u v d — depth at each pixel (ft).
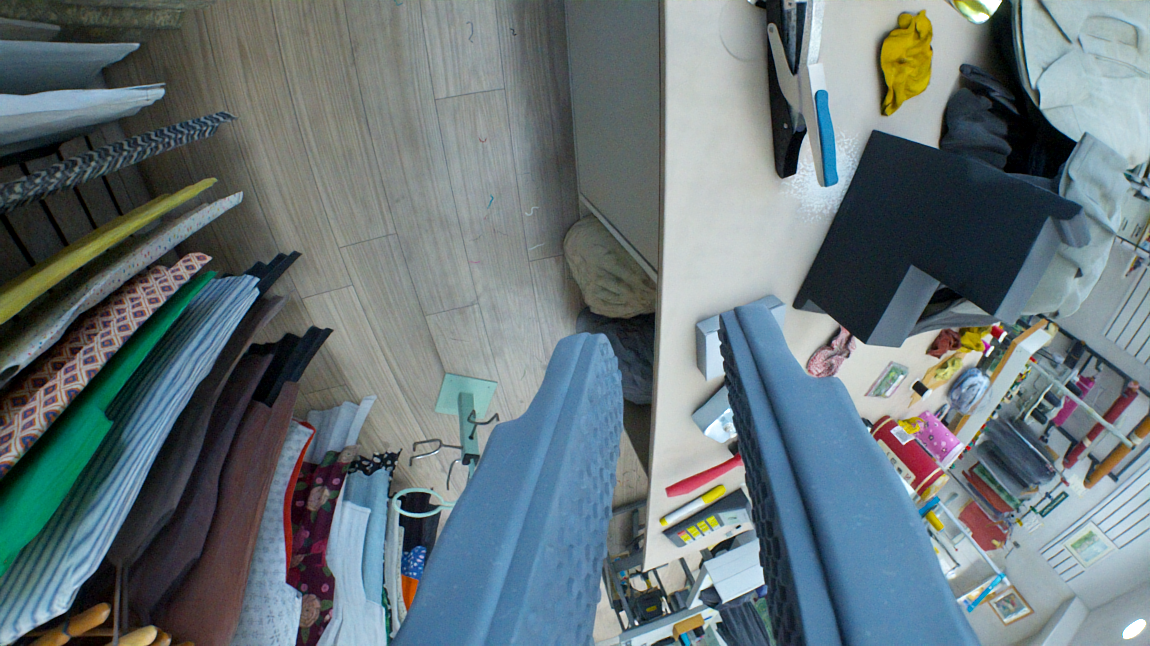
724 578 4.121
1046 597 7.519
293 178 2.749
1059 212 0.626
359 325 3.740
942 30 0.988
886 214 1.132
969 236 0.869
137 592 0.891
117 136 1.769
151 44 1.616
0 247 0.907
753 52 0.907
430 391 4.509
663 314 1.336
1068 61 0.794
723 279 1.334
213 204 1.804
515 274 4.038
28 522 0.419
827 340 1.773
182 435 1.406
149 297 1.170
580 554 0.174
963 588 11.025
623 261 2.984
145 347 1.091
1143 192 3.429
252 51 2.050
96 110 0.793
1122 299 5.581
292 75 2.297
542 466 0.179
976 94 1.132
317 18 2.130
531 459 0.182
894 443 2.513
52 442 0.627
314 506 2.613
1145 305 5.018
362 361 3.978
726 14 0.828
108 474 0.791
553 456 0.184
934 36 0.997
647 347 3.542
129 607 0.831
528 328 4.465
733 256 1.291
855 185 1.242
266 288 2.340
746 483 0.219
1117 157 0.774
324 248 3.189
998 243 0.789
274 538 1.746
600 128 2.490
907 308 1.178
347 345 3.810
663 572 11.090
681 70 0.891
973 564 10.678
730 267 1.314
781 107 0.969
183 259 1.462
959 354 2.689
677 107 0.947
